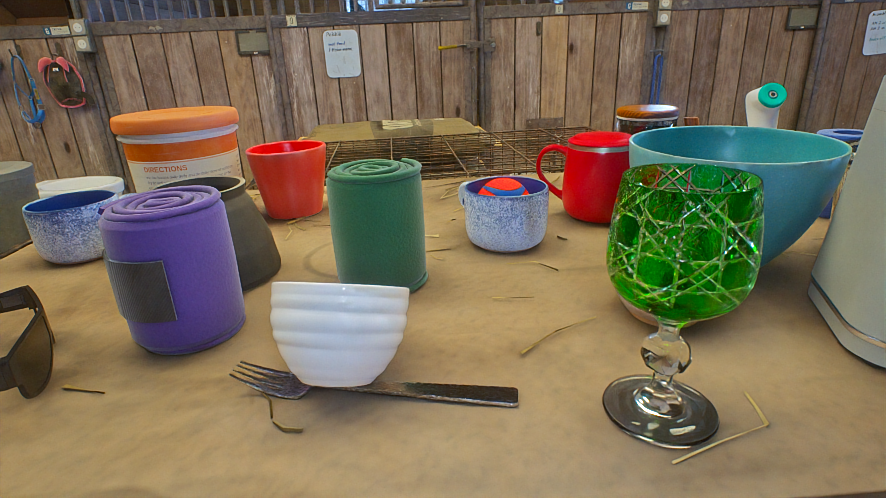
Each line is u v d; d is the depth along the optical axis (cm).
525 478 27.5
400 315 33.4
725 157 56.8
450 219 69.2
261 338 42.3
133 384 37.1
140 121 62.5
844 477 26.6
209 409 34.0
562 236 61.3
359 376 32.0
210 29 321.6
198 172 66.9
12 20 331.4
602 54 347.4
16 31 313.2
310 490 27.4
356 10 320.1
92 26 315.6
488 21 333.7
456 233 63.9
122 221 36.2
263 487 27.7
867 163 37.2
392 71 334.3
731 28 348.5
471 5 323.8
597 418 31.6
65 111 332.0
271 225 70.1
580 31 340.9
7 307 43.5
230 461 29.6
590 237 60.6
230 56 328.8
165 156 64.8
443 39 329.9
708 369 35.7
